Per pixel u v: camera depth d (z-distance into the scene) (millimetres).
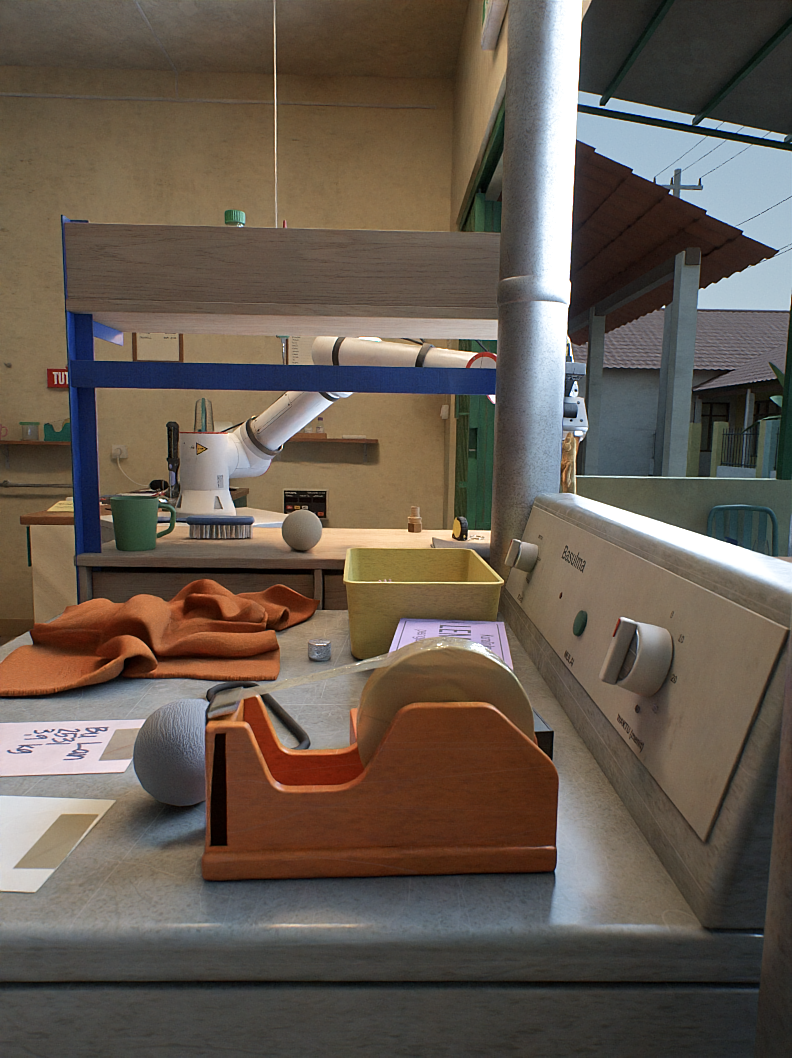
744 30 3226
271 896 398
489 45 2294
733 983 382
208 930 372
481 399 3165
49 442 3876
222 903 391
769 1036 301
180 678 744
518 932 375
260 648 792
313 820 413
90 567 1188
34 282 3952
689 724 437
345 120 3876
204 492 1784
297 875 411
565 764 564
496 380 1070
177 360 4003
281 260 1115
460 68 3498
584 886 411
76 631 804
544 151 987
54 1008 371
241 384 1138
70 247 1107
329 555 1204
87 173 3886
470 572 1010
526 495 1048
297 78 3845
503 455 1058
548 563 848
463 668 424
